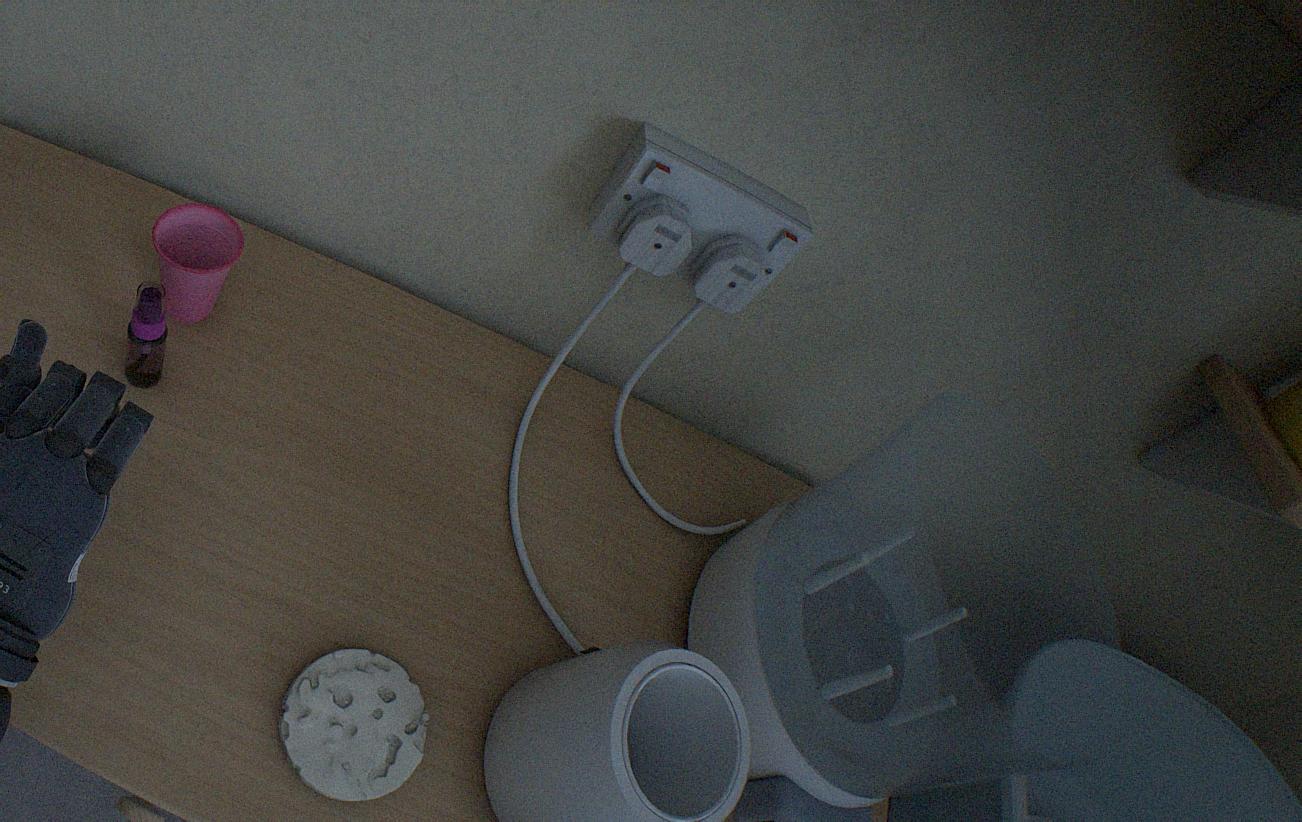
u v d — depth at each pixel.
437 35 0.457
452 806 0.361
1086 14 0.185
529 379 0.562
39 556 0.327
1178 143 0.174
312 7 0.490
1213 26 0.133
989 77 0.248
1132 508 0.295
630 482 0.505
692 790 0.281
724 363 0.505
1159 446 0.255
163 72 0.601
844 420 0.464
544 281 0.555
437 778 0.372
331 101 0.541
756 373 0.492
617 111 0.423
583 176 0.471
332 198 0.611
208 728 0.391
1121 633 0.353
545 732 0.321
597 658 0.330
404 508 0.487
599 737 0.285
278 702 0.402
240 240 0.527
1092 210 0.235
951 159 0.293
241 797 0.366
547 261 0.540
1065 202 0.247
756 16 0.327
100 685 0.403
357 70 0.510
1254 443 0.158
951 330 0.355
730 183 0.386
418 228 0.587
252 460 0.505
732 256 0.389
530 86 0.447
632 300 0.519
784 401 0.492
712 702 0.295
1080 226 0.246
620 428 0.516
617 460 0.517
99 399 0.363
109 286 0.594
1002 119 0.255
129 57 0.606
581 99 0.432
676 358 0.531
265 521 0.477
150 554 0.458
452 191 0.543
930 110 0.286
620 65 0.401
